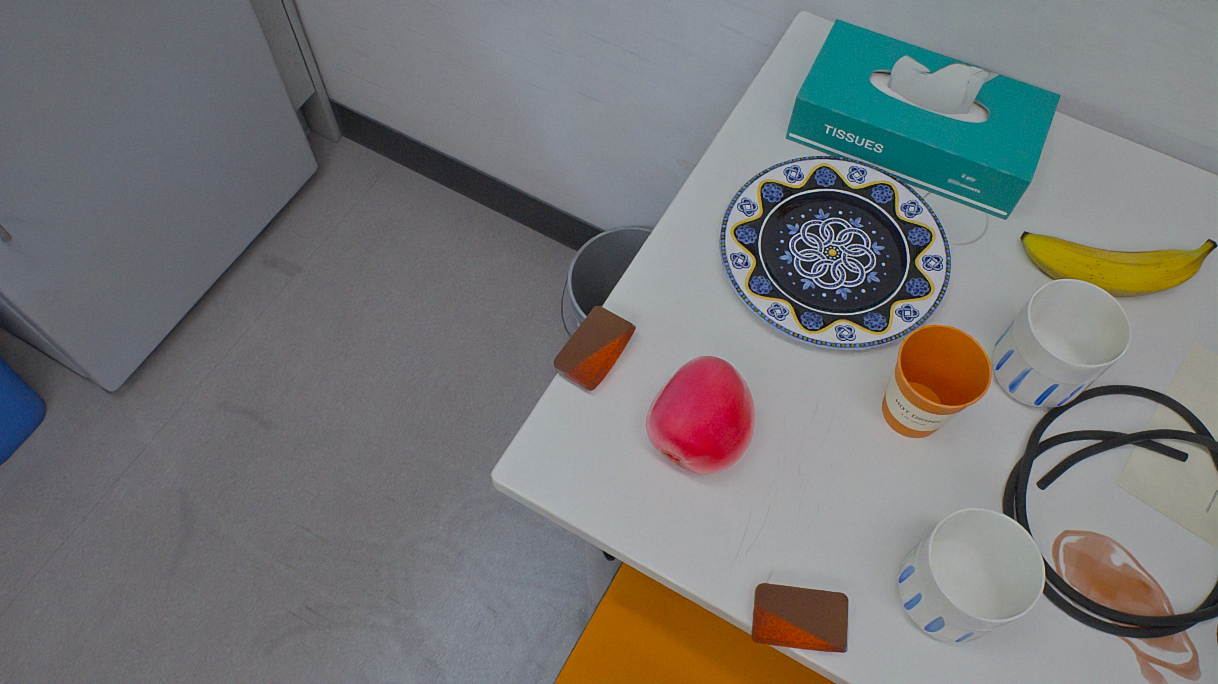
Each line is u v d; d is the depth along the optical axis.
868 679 0.700
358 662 1.408
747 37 1.130
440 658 1.412
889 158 0.899
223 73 1.452
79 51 1.207
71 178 1.286
